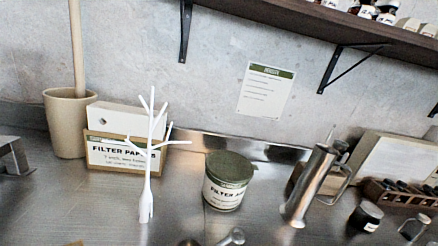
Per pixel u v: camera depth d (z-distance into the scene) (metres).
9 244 0.300
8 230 0.319
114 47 0.546
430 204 0.670
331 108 0.704
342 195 0.641
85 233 0.341
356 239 0.475
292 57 0.607
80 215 0.369
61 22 0.510
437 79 0.693
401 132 0.784
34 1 0.486
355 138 0.776
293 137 0.745
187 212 0.430
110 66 0.567
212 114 0.668
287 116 0.701
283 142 0.751
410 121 0.764
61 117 0.453
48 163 0.476
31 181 0.418
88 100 0.475
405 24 0.511
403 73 0.669
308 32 0.523
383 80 0.674
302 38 0.584
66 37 0.525
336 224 0.506
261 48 0.586
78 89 0.503
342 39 0.514
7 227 0.323
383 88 0.688
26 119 0.577
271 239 0.415
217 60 0.589
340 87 0.670
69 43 0.532
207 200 0.458
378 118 0.743
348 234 0.484
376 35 0.409
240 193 0.442
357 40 0.489
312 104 0.689
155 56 0.567
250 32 0.563
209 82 0.617
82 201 0.398
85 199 0.404
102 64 0.563
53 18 0.505
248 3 0.388
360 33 0.419
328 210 0.551
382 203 0.642
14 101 0.559
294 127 0.725
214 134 0.664
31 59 0.542
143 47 0.553
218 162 0.460
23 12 0.493
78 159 0.512
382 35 0.404
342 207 0.580
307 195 0.437
